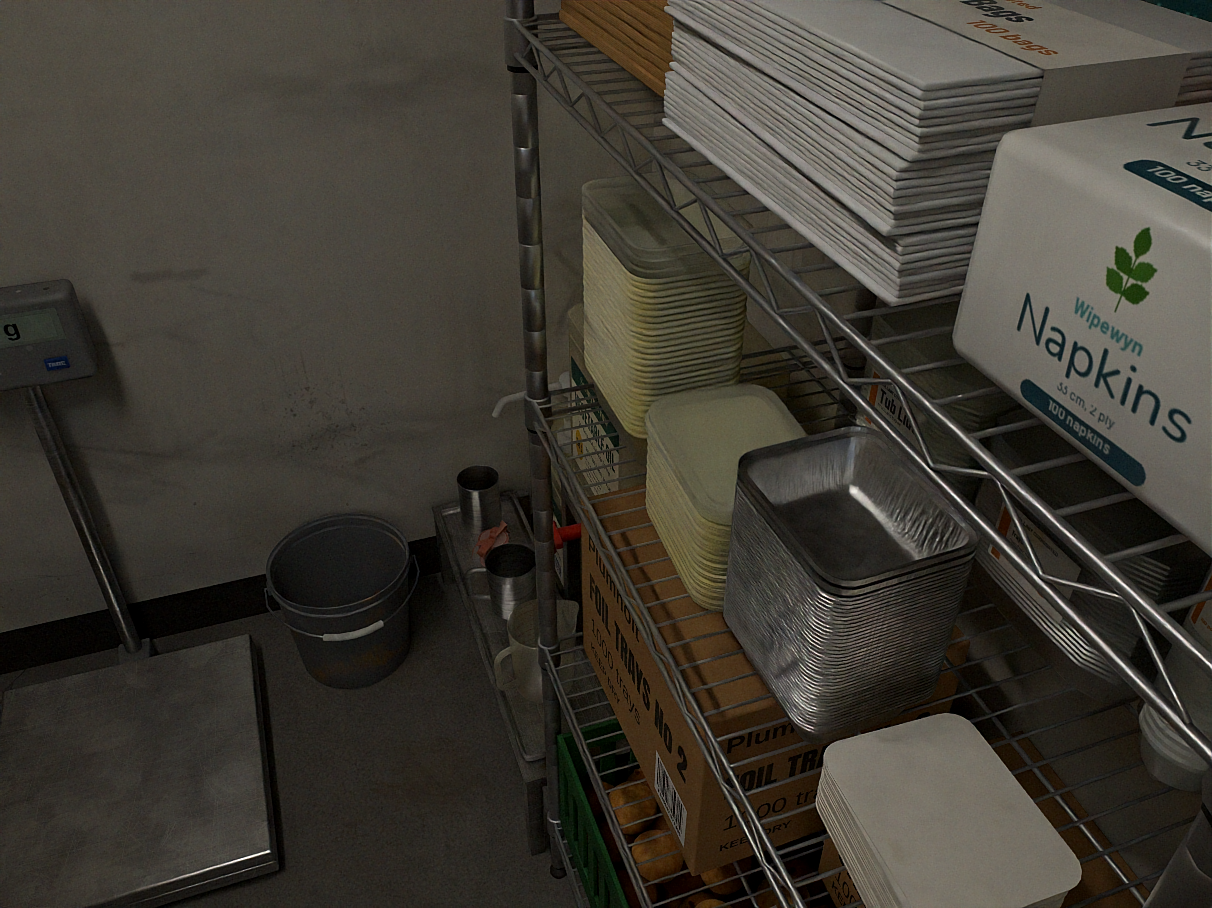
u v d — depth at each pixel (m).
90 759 1.802
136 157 1.595
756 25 0.536
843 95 0.477
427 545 2.249
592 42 0.828
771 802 1.082
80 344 1.622
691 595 0.887
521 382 2.088
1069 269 0.367
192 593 2.106
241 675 1.958
